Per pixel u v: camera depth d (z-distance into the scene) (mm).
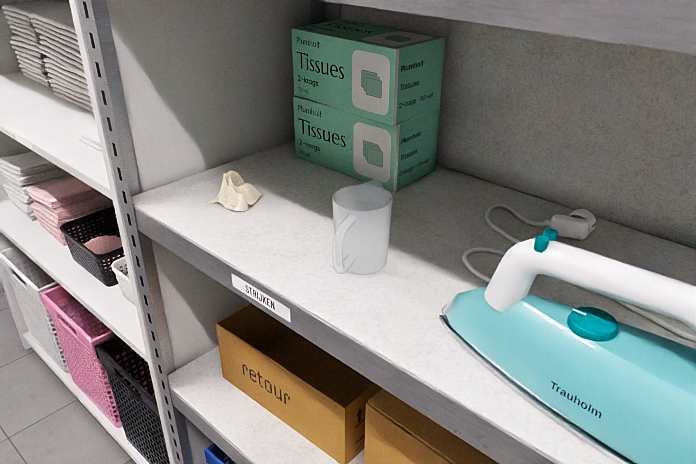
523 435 499
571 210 865
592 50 776
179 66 904
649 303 450
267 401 997
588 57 783
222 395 1040
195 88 938
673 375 455
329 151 978
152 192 914
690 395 438
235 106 1008
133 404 1295
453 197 902
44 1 1458
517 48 846
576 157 845
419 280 703
